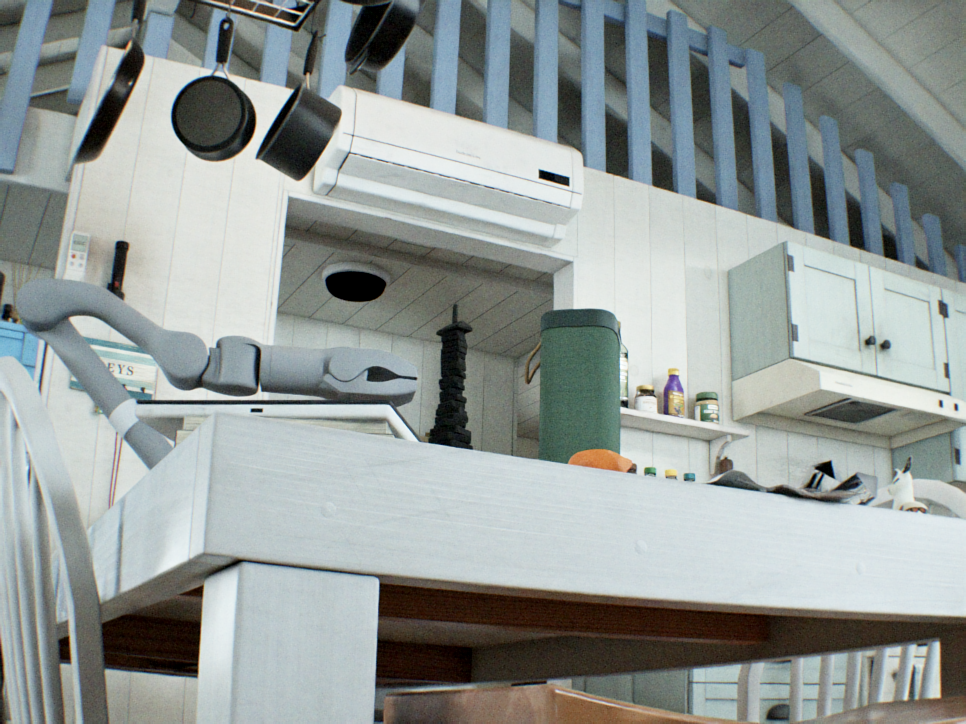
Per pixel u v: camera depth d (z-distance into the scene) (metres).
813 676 3.101
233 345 1.592
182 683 2.893
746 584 0.828
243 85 3.410
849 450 4.170
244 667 0.651
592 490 0.787
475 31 6.068
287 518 0.685
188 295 3.171
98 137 2.069
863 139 5.475
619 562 0.783
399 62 4.141
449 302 4.435
